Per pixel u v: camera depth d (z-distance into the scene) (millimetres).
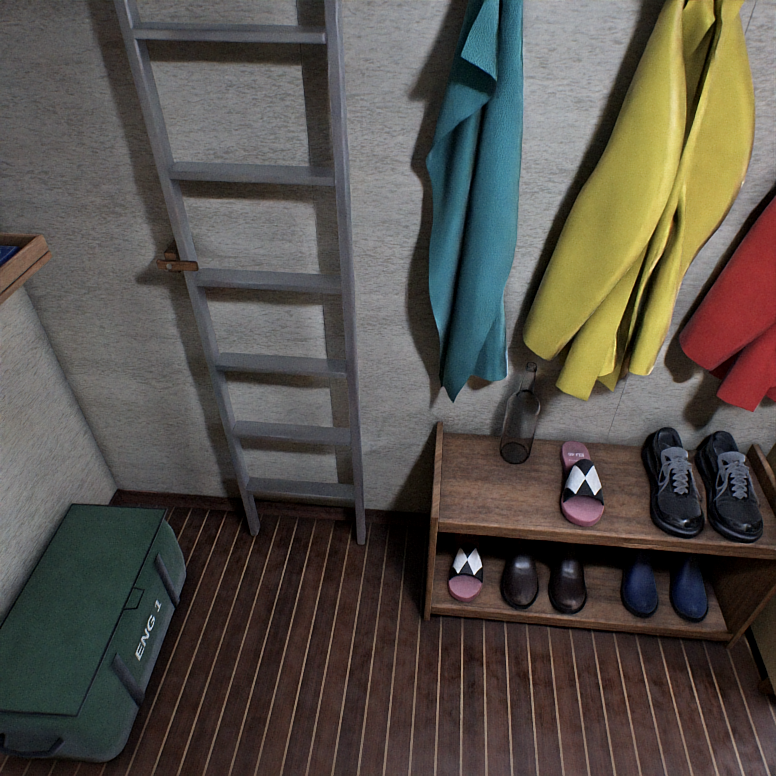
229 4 1072
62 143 1272
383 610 1794
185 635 1735
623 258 1110
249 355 1530
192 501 2056
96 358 1671
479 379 1582
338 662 1676
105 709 1386
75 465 1808
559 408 1620
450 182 1154
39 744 1395
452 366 1426
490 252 1187
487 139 1066
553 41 1059
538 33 1053
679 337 1386
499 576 1814
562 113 1135
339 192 1181
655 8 1012
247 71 1142
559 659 1683
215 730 1543
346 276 1305
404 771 1473
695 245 1224
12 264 1251
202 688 1622
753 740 1527
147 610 1584
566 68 1084
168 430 1838
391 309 1465
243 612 1789
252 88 1161
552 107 1129
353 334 1407
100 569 1543
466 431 1712
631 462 1628
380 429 1742
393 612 1789
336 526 2024
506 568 1785
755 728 1548
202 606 1803
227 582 1864
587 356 1291
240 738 1529
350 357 1452
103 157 1283
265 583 1862
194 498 2044
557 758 1495
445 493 1546
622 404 1589
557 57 1074
